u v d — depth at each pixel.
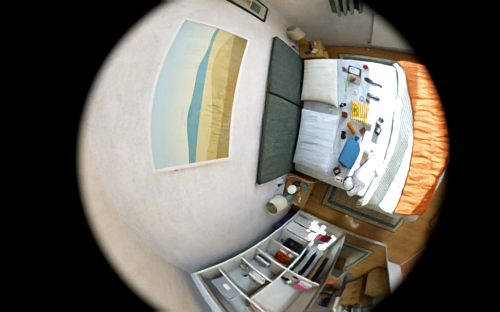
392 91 0.268
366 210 0.979
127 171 0.226
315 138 0.990
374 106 0.513
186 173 0.581
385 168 0.482
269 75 0.743
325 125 0.904
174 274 0.302
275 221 1.849
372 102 0.517
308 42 0.740
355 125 0.747
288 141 1.154
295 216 1.844
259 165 0.988
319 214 1.685
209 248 0.850
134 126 0.229
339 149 0.932
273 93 0.822
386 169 0.475
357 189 0.436
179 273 0.395
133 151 0.255
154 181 0.401
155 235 0.360
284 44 0.650
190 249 0.648
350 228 1.166
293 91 0.984
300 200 1.388
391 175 0.429
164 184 0.463
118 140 0.151
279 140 1.036
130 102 0.156
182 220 0.587
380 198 0.510
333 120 0.850
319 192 1.682
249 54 0.569
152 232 0.343
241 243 1.293
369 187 0.648
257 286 0.709
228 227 0.996
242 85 0.671
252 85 0.727
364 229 0.928
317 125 0.958
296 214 1.833
